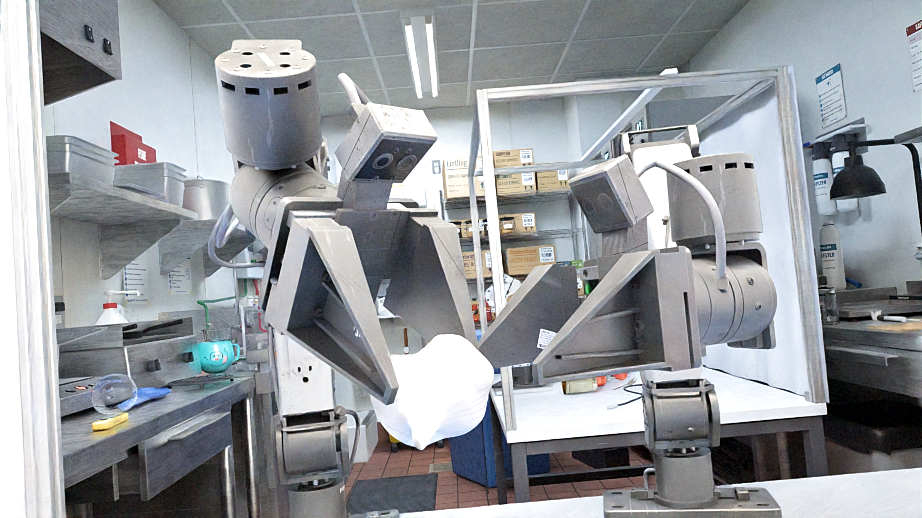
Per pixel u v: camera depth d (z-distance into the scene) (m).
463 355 0.341
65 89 1.610
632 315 0.370
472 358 0.344
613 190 0.399
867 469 2.071
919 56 2.349
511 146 5.089
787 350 2.019
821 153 2.890
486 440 3.530
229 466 1.820
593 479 2.952
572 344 0.352
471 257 4.707
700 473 0.709
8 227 0.785
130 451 1.295
